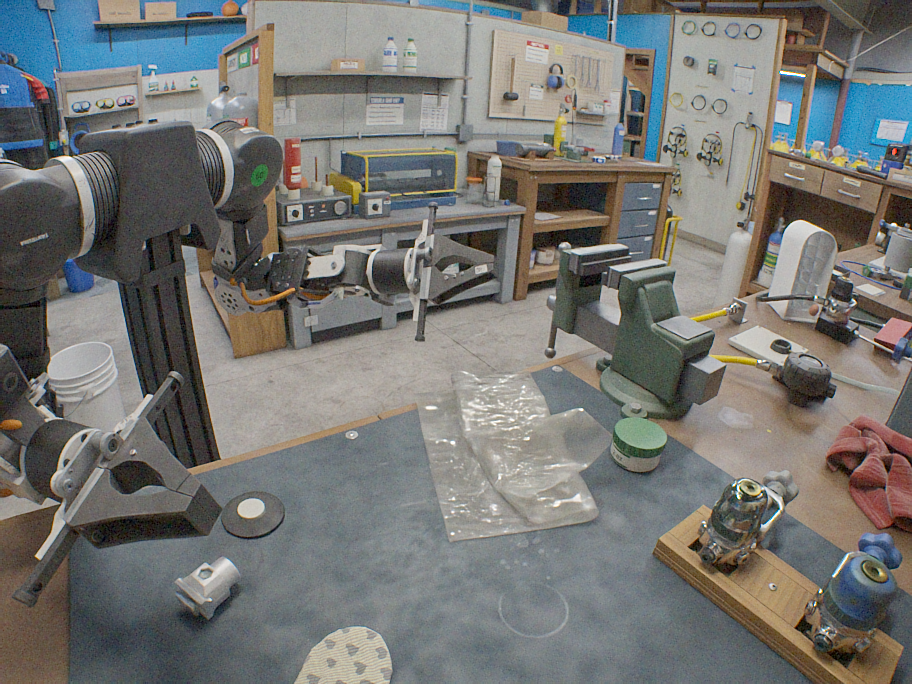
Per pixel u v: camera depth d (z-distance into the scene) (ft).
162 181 1.530
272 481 1.624
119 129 1.413
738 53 13.549
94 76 12.106
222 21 13.599
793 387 2.158
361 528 1.477
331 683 1.009
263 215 2.257
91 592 1.120
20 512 4.677
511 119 11.495
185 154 1.586
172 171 1.557
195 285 11.146
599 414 2.076
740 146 14.596
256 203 2.106
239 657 1.047
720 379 1.972
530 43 10.755
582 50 11.611
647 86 16.818
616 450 1.782
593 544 1.456
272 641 1.104
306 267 2.215
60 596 1.097
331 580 1.297
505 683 1.052
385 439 1.868
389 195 8.597
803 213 9.023
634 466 1.744
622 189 11.538
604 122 13.001
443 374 8.193
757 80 13.340
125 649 0.998
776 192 8.962
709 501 1.616
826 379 2.067
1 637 0.978
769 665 1.041
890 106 14.709
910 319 3.563
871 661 0.965
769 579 1.217
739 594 1.182
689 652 1.105
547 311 10.664
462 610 1.240
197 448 2.076
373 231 8.597
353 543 1.423
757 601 1.154
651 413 2.069
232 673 1.004
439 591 1.292
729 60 13.900
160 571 1.235
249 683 0.989
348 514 1.524
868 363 2.651
